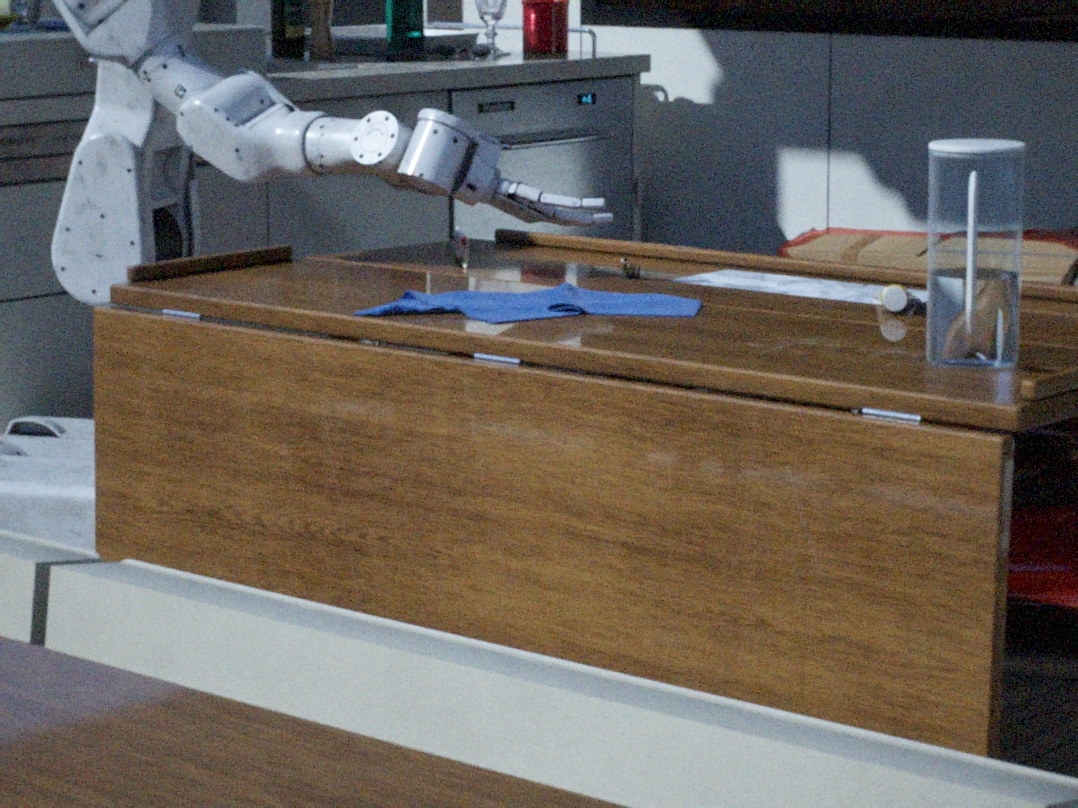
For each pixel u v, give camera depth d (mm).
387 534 3317
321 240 5117
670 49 5875
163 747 1395
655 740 1449
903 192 5536
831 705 2908
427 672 1556
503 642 3210
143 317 3570
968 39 5386
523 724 1509
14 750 1391
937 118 5458
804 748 1387
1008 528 2762
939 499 2791
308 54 5792
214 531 3523
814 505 2895
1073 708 4187
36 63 4546
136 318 3580
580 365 3125
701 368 3010
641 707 1459
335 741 1404
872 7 7495
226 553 3512
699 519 2999
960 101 5418
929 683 2823
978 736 2790
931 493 2797
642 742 1455
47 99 4565
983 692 2780
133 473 3616
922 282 3643
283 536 3439
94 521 3999
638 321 3311
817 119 5649
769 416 2921
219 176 4903
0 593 1805
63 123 4620
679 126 5888
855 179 5608
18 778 1346
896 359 3033
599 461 3084
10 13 4809
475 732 1532
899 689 2848
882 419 2833
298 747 1395
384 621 1653
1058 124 5280
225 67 4867
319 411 3372
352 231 5177
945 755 1395
